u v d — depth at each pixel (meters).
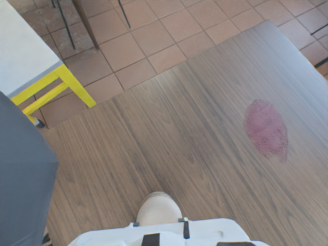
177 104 0.412
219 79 0.439
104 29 1.388
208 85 0.432
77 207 0.334
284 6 1.589
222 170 0.372
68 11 1.421
